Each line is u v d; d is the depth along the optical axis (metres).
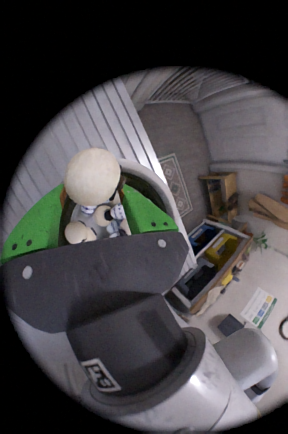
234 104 0.430
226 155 1.023
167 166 0.949
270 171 0.737
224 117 0.625
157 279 0.054
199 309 0.975
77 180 0.053
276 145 0.527
